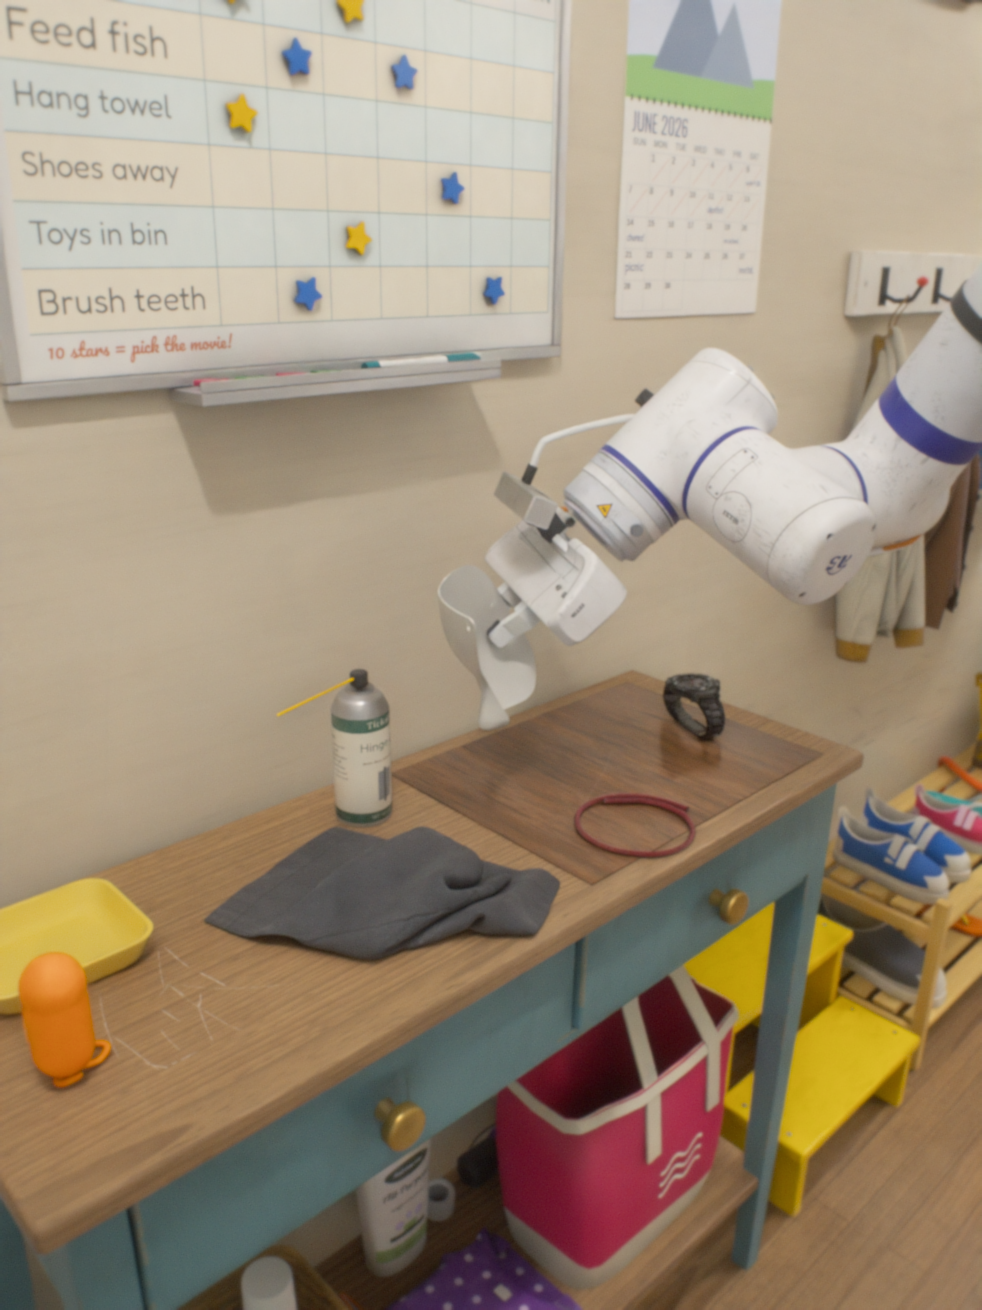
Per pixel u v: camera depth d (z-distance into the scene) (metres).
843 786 1.954
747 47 1.224
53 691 0.855
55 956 0.647
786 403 1.483
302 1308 1.106
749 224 1.314
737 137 1.254
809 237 1.416
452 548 1.117
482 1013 0.814
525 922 0.823
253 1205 0.696
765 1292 1.380
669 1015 1.352
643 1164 1.150
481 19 0.953
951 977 1.869
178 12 0.769
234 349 0.874
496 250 1.038
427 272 0.988
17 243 0.737
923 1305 1.361
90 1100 0.659
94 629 0.865
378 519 1.039
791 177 1.353
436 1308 1.153
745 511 0.875
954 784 2.135
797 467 0.875
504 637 0.983
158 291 0.817
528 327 1.094
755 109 1.263
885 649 1.922
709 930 1.033
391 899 0.827
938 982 1.782
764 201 1.323
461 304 1.026
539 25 0.999
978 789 2.097
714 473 0.899
